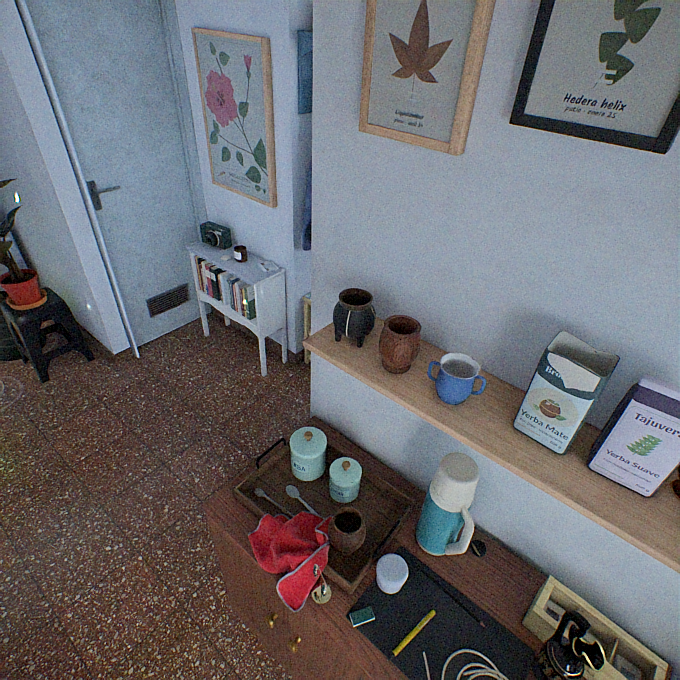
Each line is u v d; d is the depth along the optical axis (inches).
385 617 35.51
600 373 25.94
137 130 87.37
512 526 40.12
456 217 29.84
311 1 67.34
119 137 85.35
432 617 35.73
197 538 71.87
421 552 40.20
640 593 34.06
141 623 61.68
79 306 102.85
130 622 61.71
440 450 41.88
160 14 81.45
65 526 72.08
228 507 42.59
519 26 22.60
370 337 36.51
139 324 107.30
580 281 26.38
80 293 97.38
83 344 101.38
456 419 29.70
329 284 41.46
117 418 91.02
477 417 29.96
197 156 95.63
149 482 79.57
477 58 23.74
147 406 94.23
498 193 27.22
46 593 64.08
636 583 33.87
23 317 89.45
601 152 22.74
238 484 42.96
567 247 25.99
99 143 83.08
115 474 80.42
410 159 30.10
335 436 50.59
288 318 101.56
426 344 36.23
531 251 27.52
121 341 101.88
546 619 33.65
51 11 70.07
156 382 100.24
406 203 31.92
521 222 27.11
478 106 25.65
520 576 38.98
